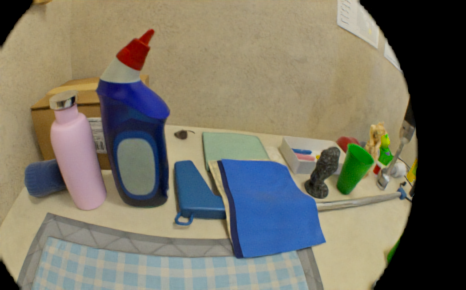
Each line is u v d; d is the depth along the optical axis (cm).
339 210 33.6
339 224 30.5
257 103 53.2
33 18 23.3
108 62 46.7
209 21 41.1
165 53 46.0
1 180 23.7
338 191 38.6
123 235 27.2
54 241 22.7
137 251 25.3
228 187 34.8
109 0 36.4
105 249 24.1
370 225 29.1
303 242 26.7
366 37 36.1
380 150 50.8
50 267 18.8
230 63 47.2
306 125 56.2
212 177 40.6
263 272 23.0
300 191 37.5
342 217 32.0
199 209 30.5
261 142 50.6
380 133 34.2
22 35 22.3
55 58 37.5
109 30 41.5
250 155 45.1
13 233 21.6
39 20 25.6
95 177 28.6
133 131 24.1
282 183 39.4
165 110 24.9
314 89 49.4
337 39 39.4
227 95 52.2
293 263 23.7
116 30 41.7
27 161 32.9
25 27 22.1
